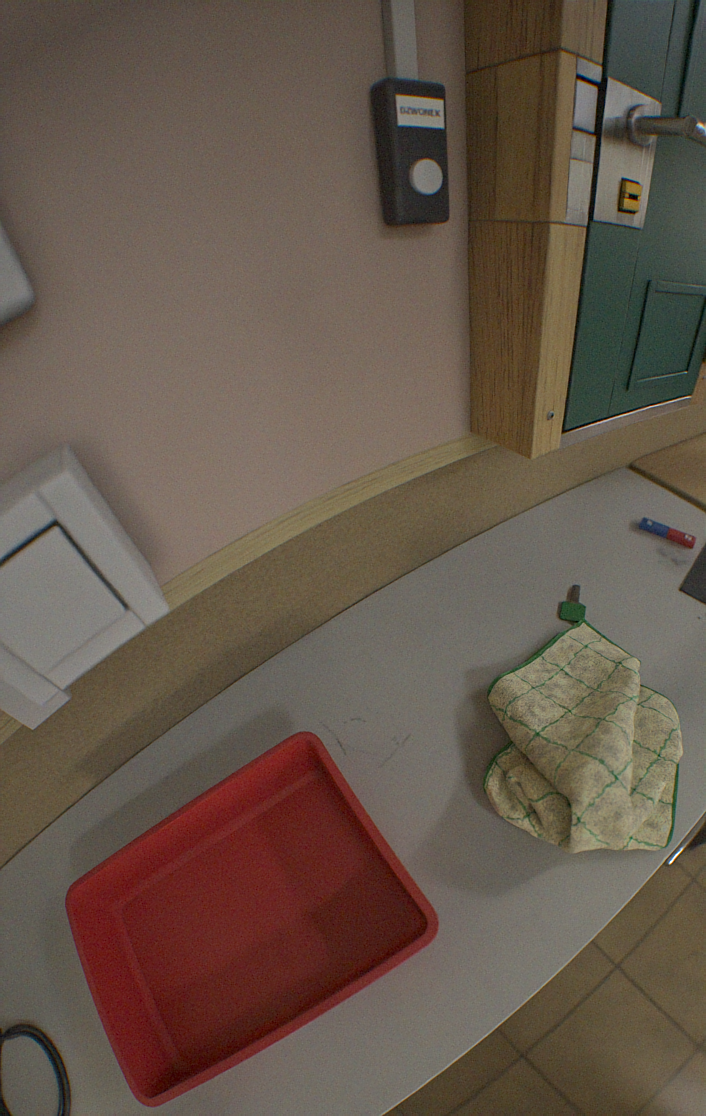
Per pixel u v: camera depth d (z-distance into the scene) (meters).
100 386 0.117
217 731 0.340
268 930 0.259
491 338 0.205
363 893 0.274
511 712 0.317
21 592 0.114
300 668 0.370
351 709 0.348
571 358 0.209
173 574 0.207
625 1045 0.855
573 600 0.401
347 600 0.400
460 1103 0.799
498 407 0.242
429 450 0.268
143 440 0.148
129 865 0.251
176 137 0.060
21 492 0.101
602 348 0.212
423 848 0.292
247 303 0.132
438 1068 0.219
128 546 0.156
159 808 0.304
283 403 0.182
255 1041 0.192
